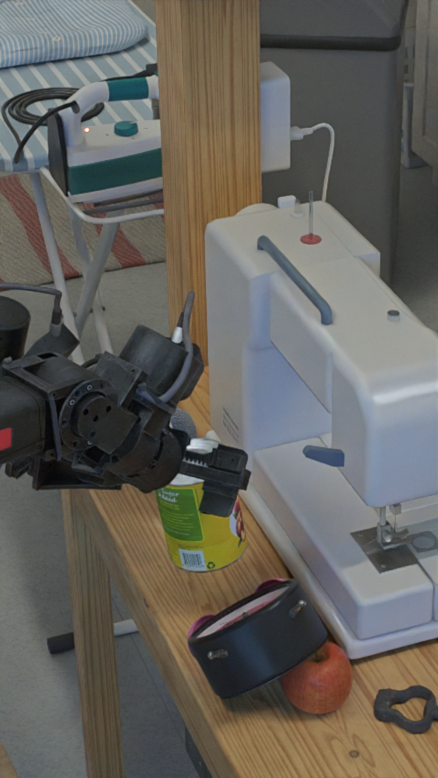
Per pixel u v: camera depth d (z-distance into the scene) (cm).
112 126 214.6
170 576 163.0
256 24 181.4
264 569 163.6
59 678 261.2
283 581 148.0
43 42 251.5
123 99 209.2
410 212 408.5
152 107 233.4
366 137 345.9
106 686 210.1
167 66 185.8
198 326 198.3
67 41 252.3
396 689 147.8
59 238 399.0
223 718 145.1
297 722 144.4
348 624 150.5
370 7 331.2
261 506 167.9
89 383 123.9
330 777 138.5
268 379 165.0
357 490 144.0
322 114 344.8
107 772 217.6
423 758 140.2
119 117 232.2
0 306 156.7
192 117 184.2
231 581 162.0
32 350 151.2
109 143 209.7
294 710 145.8
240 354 163.7
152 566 164.4
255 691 148.1
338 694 142.9
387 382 139.5
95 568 200.0
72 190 209.5
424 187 421.3
